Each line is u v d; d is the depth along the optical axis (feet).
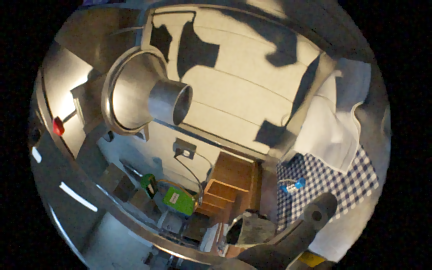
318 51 0.674
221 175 1.531
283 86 1.077
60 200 1.533
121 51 0.632
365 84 0.176
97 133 0.926
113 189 2.980
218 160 1.713
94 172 4.691
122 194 3.524
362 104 0.233
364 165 0.176
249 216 0.660
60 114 0.389
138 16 0.730
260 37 0.863
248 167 1.728
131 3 0.732
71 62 0.278
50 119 0.290
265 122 1.388
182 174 2.679
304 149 0.745
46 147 1.212
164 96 0.502
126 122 0.552
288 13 0.565
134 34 0.851
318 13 0.361
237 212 1.398
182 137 1.960
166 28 1.016
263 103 1.267
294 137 1.033
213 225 2.133
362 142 0.225
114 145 3.327
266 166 1.454
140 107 0.520
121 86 0.425
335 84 0.446
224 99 1.390
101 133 1.059
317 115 0.609
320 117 0.585
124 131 0.581
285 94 1.116
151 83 0.505
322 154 0.551
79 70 0.366
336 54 0.419
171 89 0.507
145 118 0.598
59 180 1.847
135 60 0.444
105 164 5.697
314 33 0.569
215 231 1.770
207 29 0.955
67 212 1.753
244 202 1.367
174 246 0.604
